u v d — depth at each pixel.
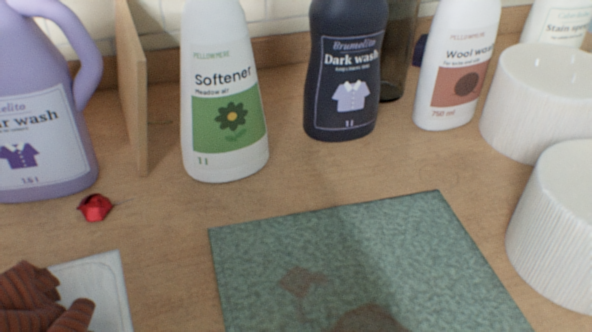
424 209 0.572
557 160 0.492
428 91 0.657
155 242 0.530
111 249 0.521
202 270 0.505
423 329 0.458
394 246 0.531
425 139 0.680
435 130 0.692
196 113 0.542
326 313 0.467
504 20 0.909
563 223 0.443
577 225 0.432
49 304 0.429
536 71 0.628
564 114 0.591
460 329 0.459
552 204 0.449
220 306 0.474
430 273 0.506
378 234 0.543
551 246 0.463
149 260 0.512
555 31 0.679
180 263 0.510
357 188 0.603
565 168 0.484
